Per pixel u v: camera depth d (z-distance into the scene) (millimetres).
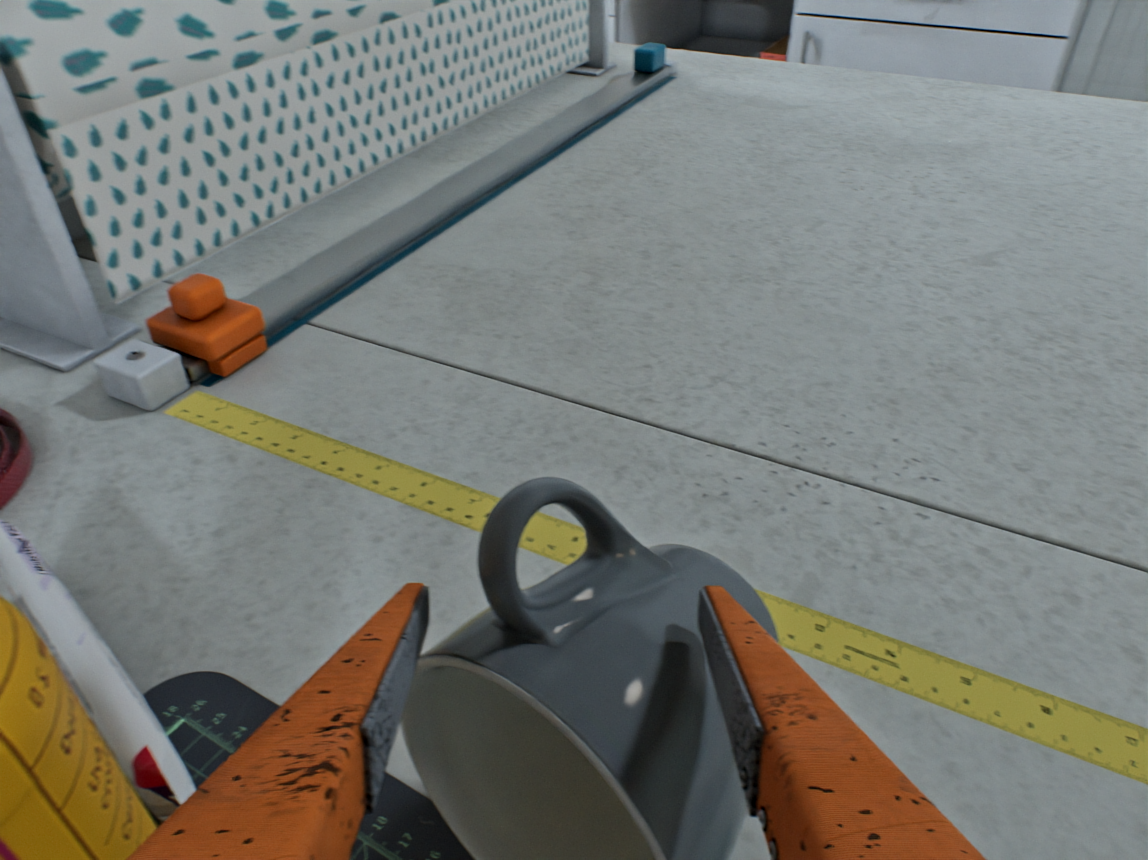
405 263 547
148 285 490
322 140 583
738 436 397
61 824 140
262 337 453
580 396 425
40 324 469
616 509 357
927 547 338
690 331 475
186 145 487
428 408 417
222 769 113
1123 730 271
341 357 456
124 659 297
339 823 113
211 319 435
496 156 676
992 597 317
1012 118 778
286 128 551
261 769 113
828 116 788
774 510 356
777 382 433
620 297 508
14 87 404
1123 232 576
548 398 424
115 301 473
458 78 703
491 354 457
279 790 109
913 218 598
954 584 322
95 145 438
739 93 850
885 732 272
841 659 294
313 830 103
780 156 702
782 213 607
